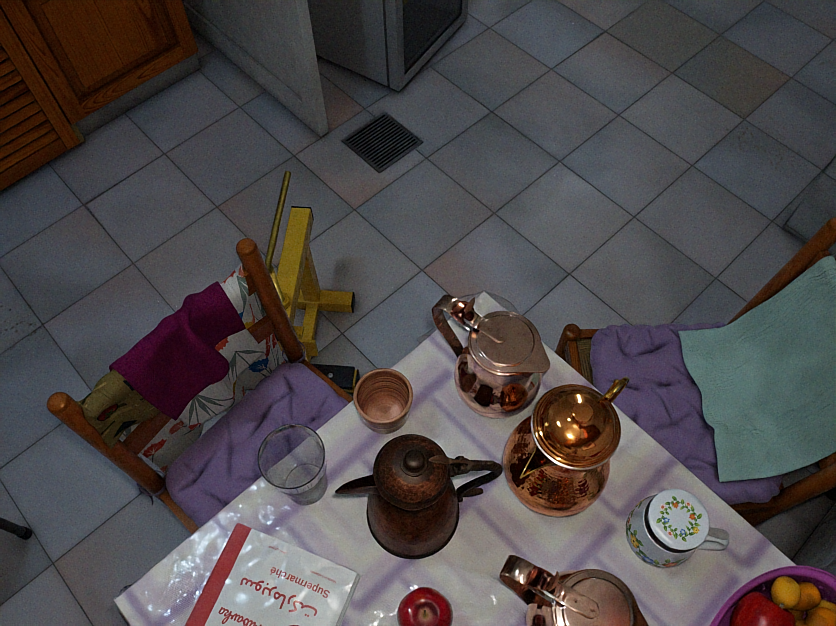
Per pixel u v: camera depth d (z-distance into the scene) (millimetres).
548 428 826
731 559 976
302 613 934
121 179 2290
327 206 2229
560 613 791
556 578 767
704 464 1303
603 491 1025
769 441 1311
